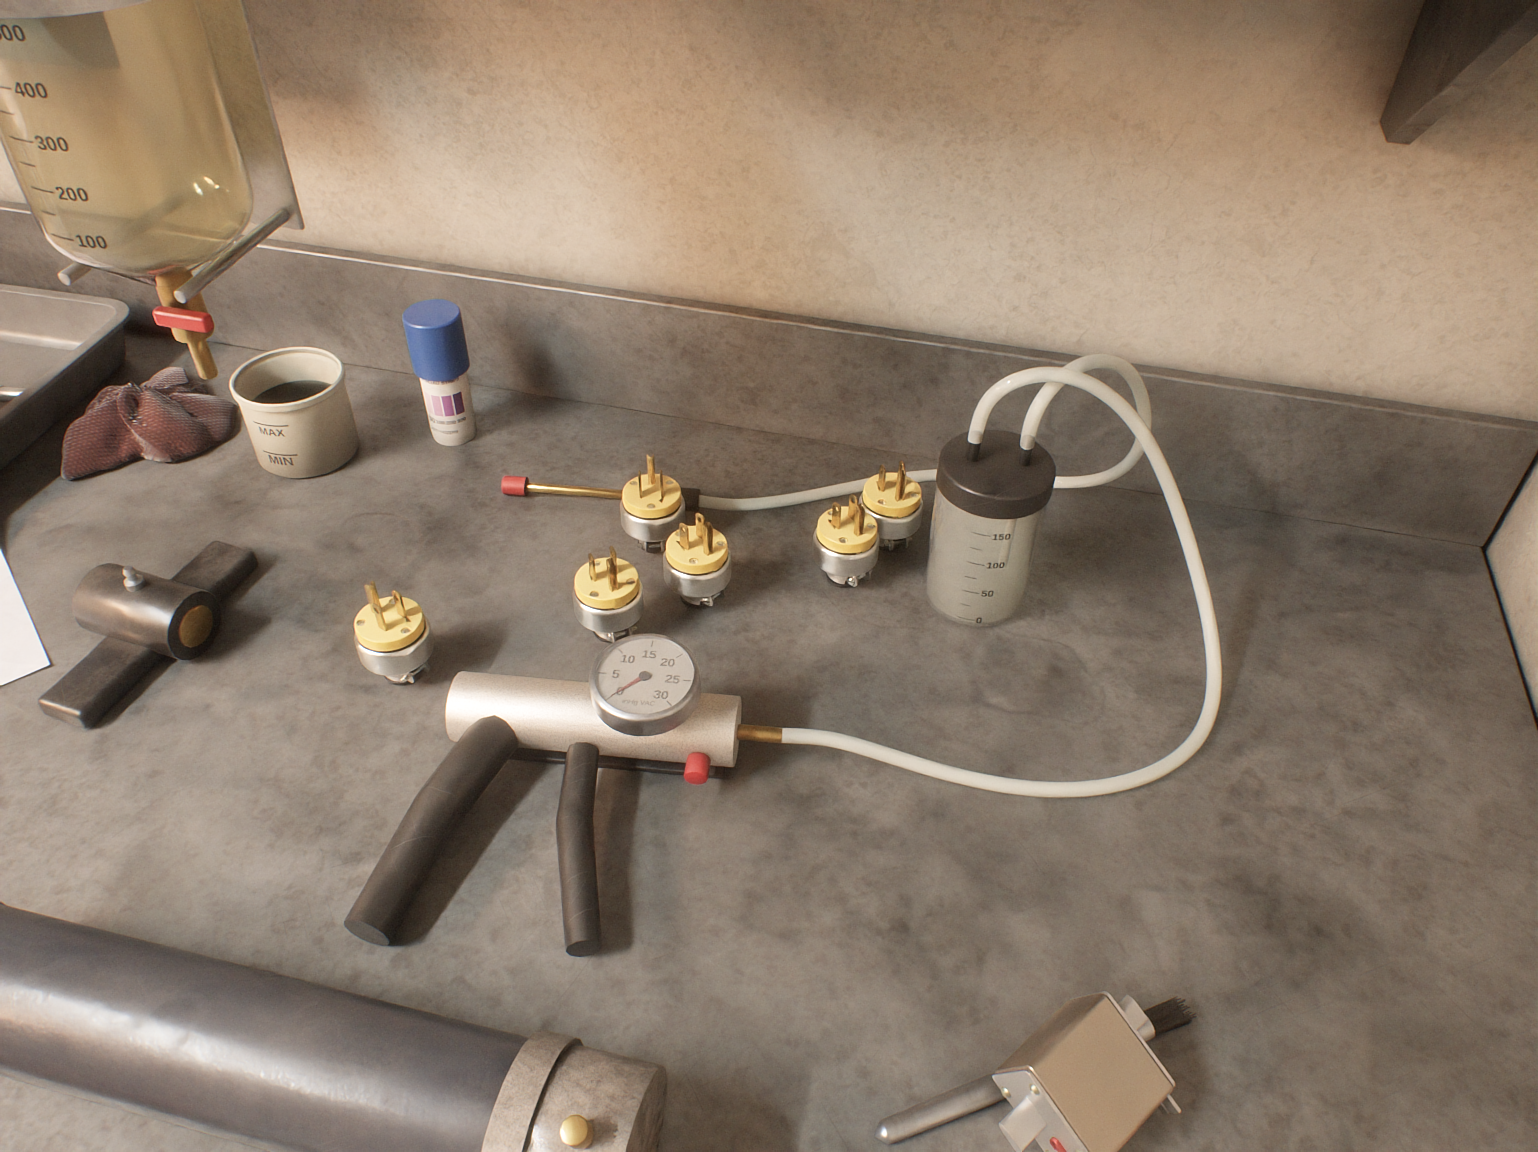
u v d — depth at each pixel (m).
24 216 0.856
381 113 0.750
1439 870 0.569
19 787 0.586
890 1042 0.499
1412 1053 0.500
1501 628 0.694
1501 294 0.658
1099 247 0.695
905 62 0.652
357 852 0.562
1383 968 0.529
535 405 0.842
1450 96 0.525
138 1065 0.431
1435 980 0.526
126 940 0.469
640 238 0.764
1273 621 0.694
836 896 0.550
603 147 0.729
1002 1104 0.480
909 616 0.690
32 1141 0.461
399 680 0.638
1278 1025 0.508
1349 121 0.618
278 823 0.574
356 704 0.631
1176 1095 0.485
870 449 0.812
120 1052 0.433
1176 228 0.677
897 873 0.560
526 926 0.535
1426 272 0.659
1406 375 0.702
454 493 0.766
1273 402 0.716
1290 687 0.655
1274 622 0.694
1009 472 0.631
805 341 0.767
